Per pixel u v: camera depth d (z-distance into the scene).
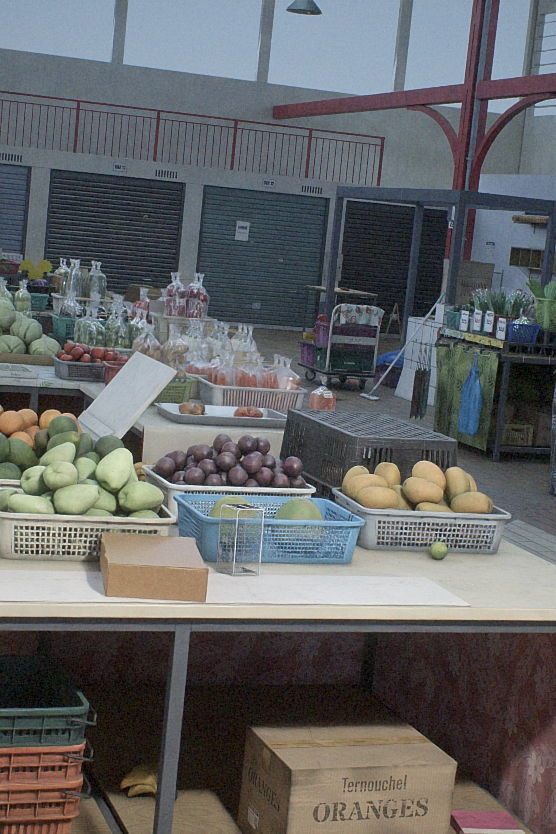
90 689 4.848
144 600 3.302
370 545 4.065
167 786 3.385
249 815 3.800
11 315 7.873
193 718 4.669
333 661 5.201
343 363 16.292
